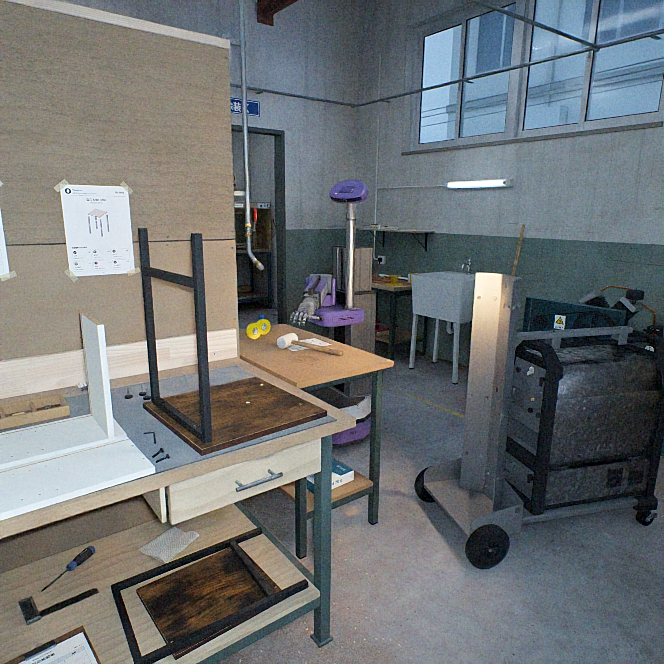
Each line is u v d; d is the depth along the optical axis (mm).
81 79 1618
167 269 1898
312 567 2044
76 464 1180
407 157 4919
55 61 1569
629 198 3393
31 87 1545
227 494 1323
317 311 2927
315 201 5304
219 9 4350
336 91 5199
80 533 1896
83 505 1075
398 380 4297
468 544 2005
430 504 2490
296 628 1748
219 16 4361
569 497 2213
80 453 1232
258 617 1527
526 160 3941
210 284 2012
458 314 4073
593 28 3525
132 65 1697
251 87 4562
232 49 4481
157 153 1798
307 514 2067
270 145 6869
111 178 1725
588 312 3163
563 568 2057
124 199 1761
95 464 1180
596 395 2122
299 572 1716
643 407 2205
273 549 1830
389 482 2686
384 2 4895
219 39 1848
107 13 1624
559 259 3833
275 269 7201
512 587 1950
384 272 5396
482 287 2166
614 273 3531
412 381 4276
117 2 3891
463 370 4586
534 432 2204
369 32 5107
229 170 1968
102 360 1267
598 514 2427
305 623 1770
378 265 5457
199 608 1540
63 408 1470
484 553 2022
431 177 4714
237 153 7222
